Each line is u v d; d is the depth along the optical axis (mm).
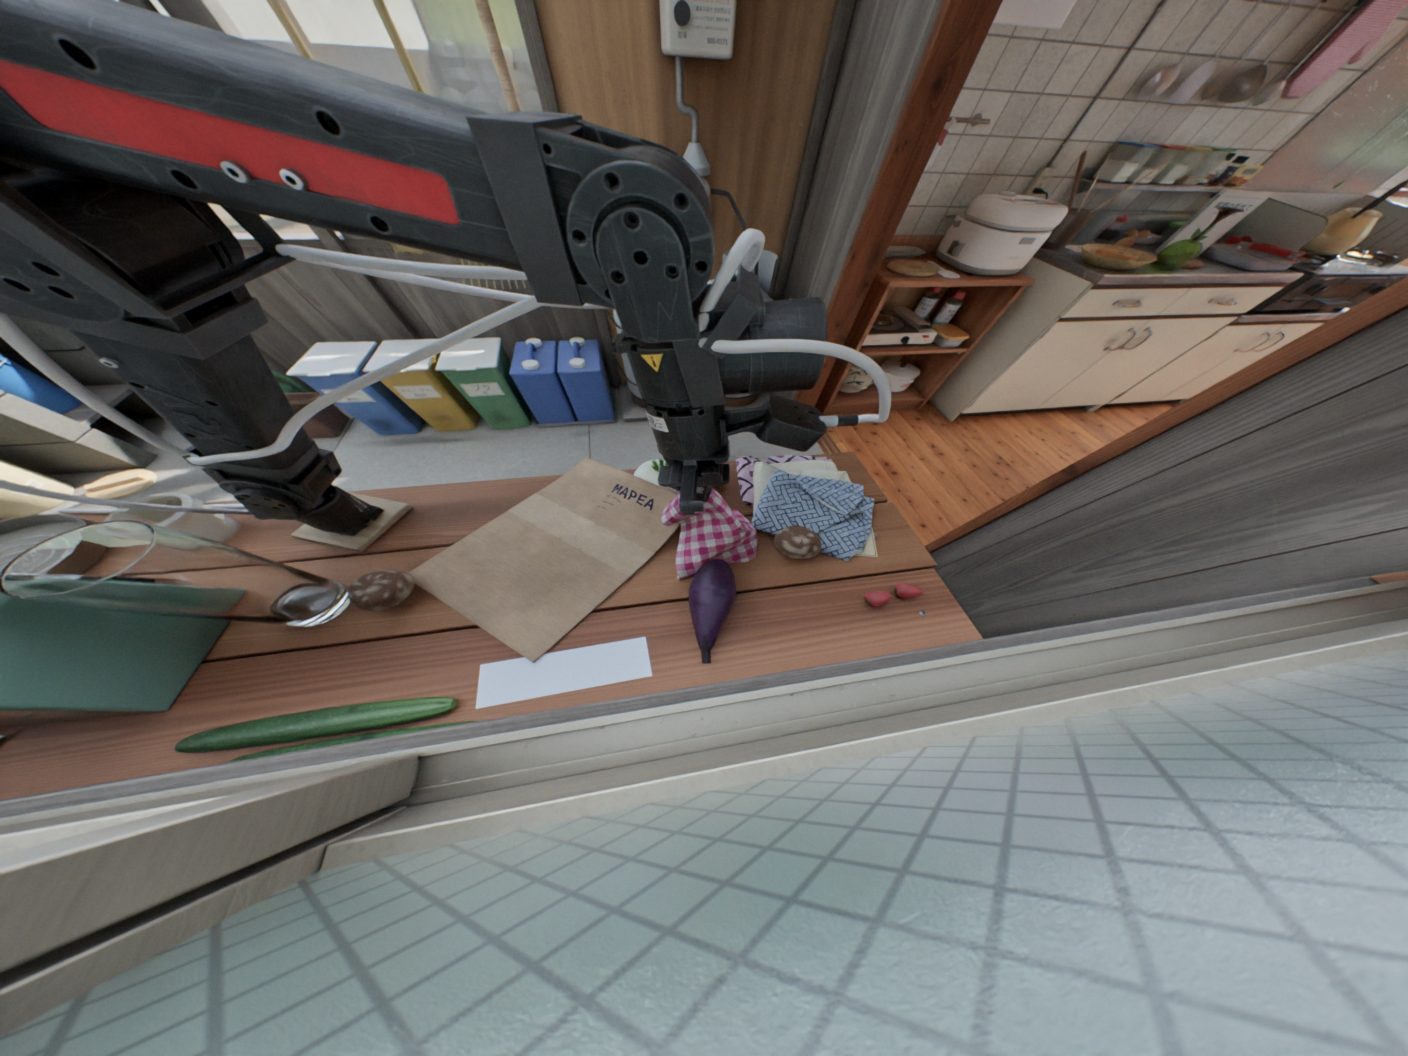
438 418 1586
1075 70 1044
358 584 356
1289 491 417
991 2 689
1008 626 806
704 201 144
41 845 101
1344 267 1386
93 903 91
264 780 195
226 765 223
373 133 116
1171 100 1113
